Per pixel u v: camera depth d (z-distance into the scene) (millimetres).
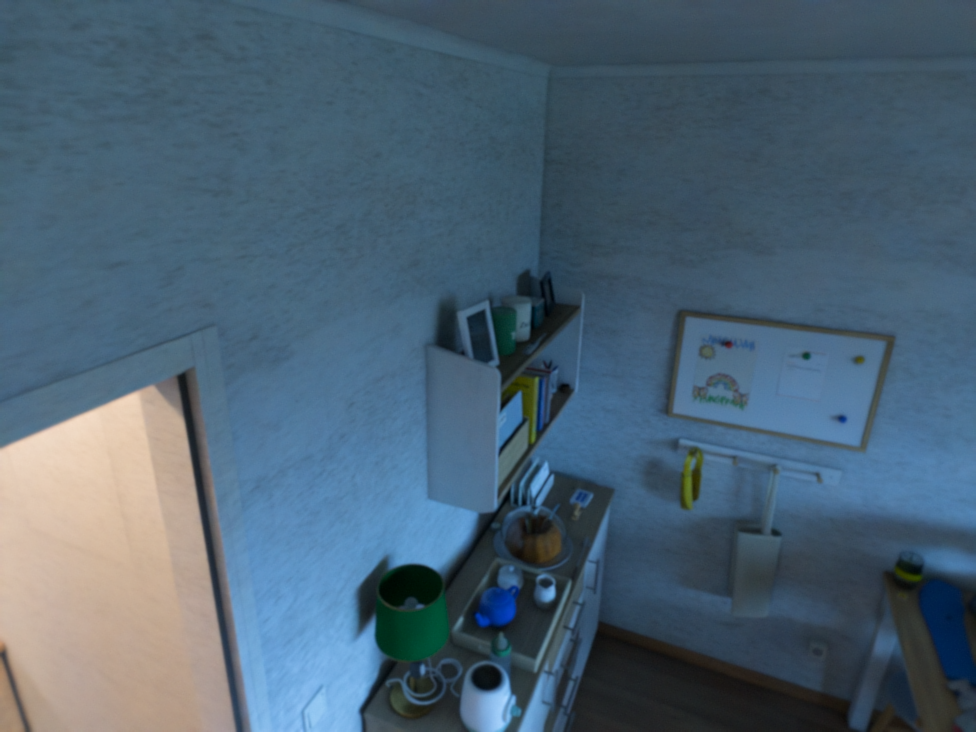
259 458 1167
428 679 1771
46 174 739
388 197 1445
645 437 2660
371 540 1623
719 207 2259
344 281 1334
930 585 2325
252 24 994
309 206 1190
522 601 2079
